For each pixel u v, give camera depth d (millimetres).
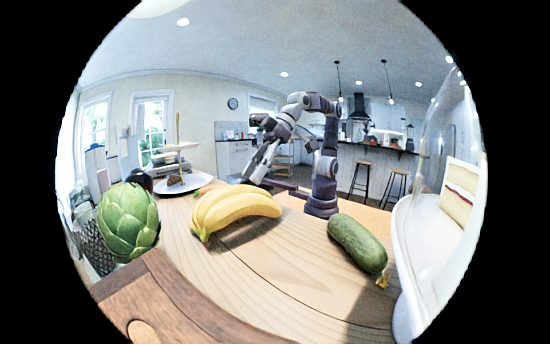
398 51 729
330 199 420
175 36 801
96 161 193
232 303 106
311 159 4609
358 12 421
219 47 1455
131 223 79
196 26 779
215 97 2706
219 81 2645
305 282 138
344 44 1223
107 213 59
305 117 4994
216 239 220
